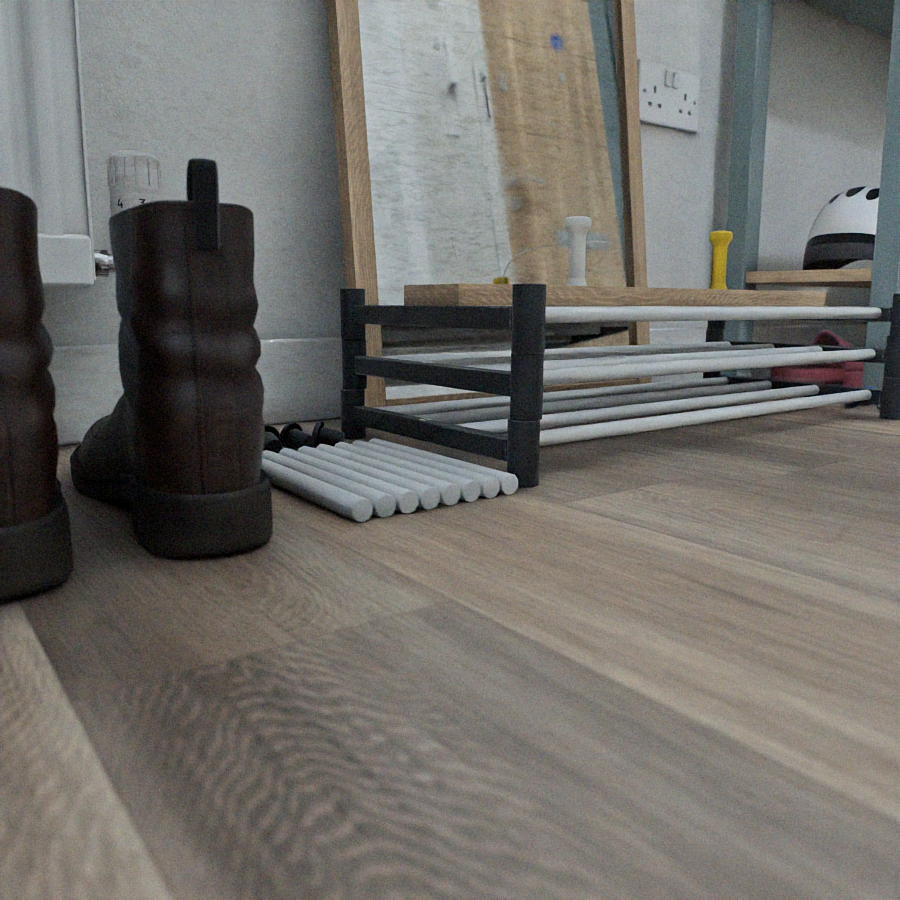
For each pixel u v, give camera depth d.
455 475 0.561
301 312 0.903
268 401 0.879
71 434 0.762
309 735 0.252
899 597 0.369
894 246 1.081
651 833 0.205
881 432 0.847
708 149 1.284
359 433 0.797
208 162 0.390
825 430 0.859
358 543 0.454
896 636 0.326
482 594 0.375
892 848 0.198
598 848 0.199
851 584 0.387
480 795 0.221
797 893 0.183
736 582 0.391
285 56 0.845
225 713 0.265
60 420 0.754
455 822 0.210
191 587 0.383
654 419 0.720
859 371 1.281
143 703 0.271
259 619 0.345
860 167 1.573
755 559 0.426
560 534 0.472
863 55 1.521
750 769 0.233
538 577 0.398
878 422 0.918
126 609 0.355
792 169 1.433
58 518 0.378
